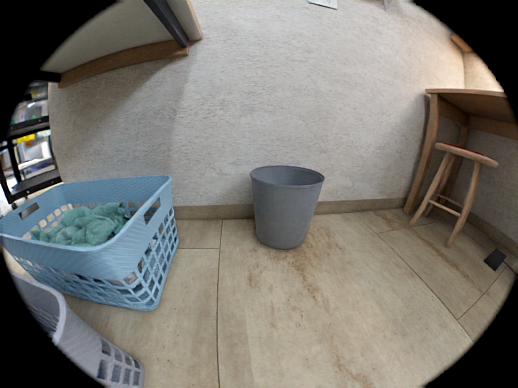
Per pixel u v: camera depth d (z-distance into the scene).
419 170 0.710
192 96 0.502
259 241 0.614
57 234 0.285
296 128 0.606
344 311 0.345
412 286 0.382
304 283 0.440
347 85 0.539
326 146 0.653
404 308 0.319
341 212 0.820
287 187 0.442
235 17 0.367
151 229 0.353
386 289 0.391
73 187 0.456
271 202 0.484
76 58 0.253
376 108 0.593
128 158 0.562
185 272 0.457
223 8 0.338
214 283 0.431
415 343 0.215
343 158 0.687
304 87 0.534
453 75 0.499
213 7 0.330
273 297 0.397
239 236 0.637
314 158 0.671
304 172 0.616
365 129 0.635
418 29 0.373
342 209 0.812
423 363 0.158
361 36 0.428
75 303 0.259
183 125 0.546
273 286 0.431
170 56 0.400
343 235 0.650
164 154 0.583
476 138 0.581
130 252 0.254
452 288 0.330
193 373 0.194
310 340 0.281
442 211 0.836
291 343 0.276
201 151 0.601
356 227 0.701
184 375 0.186
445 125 0.657
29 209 0.636
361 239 0.622
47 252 0.175
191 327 0.299
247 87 0.514
